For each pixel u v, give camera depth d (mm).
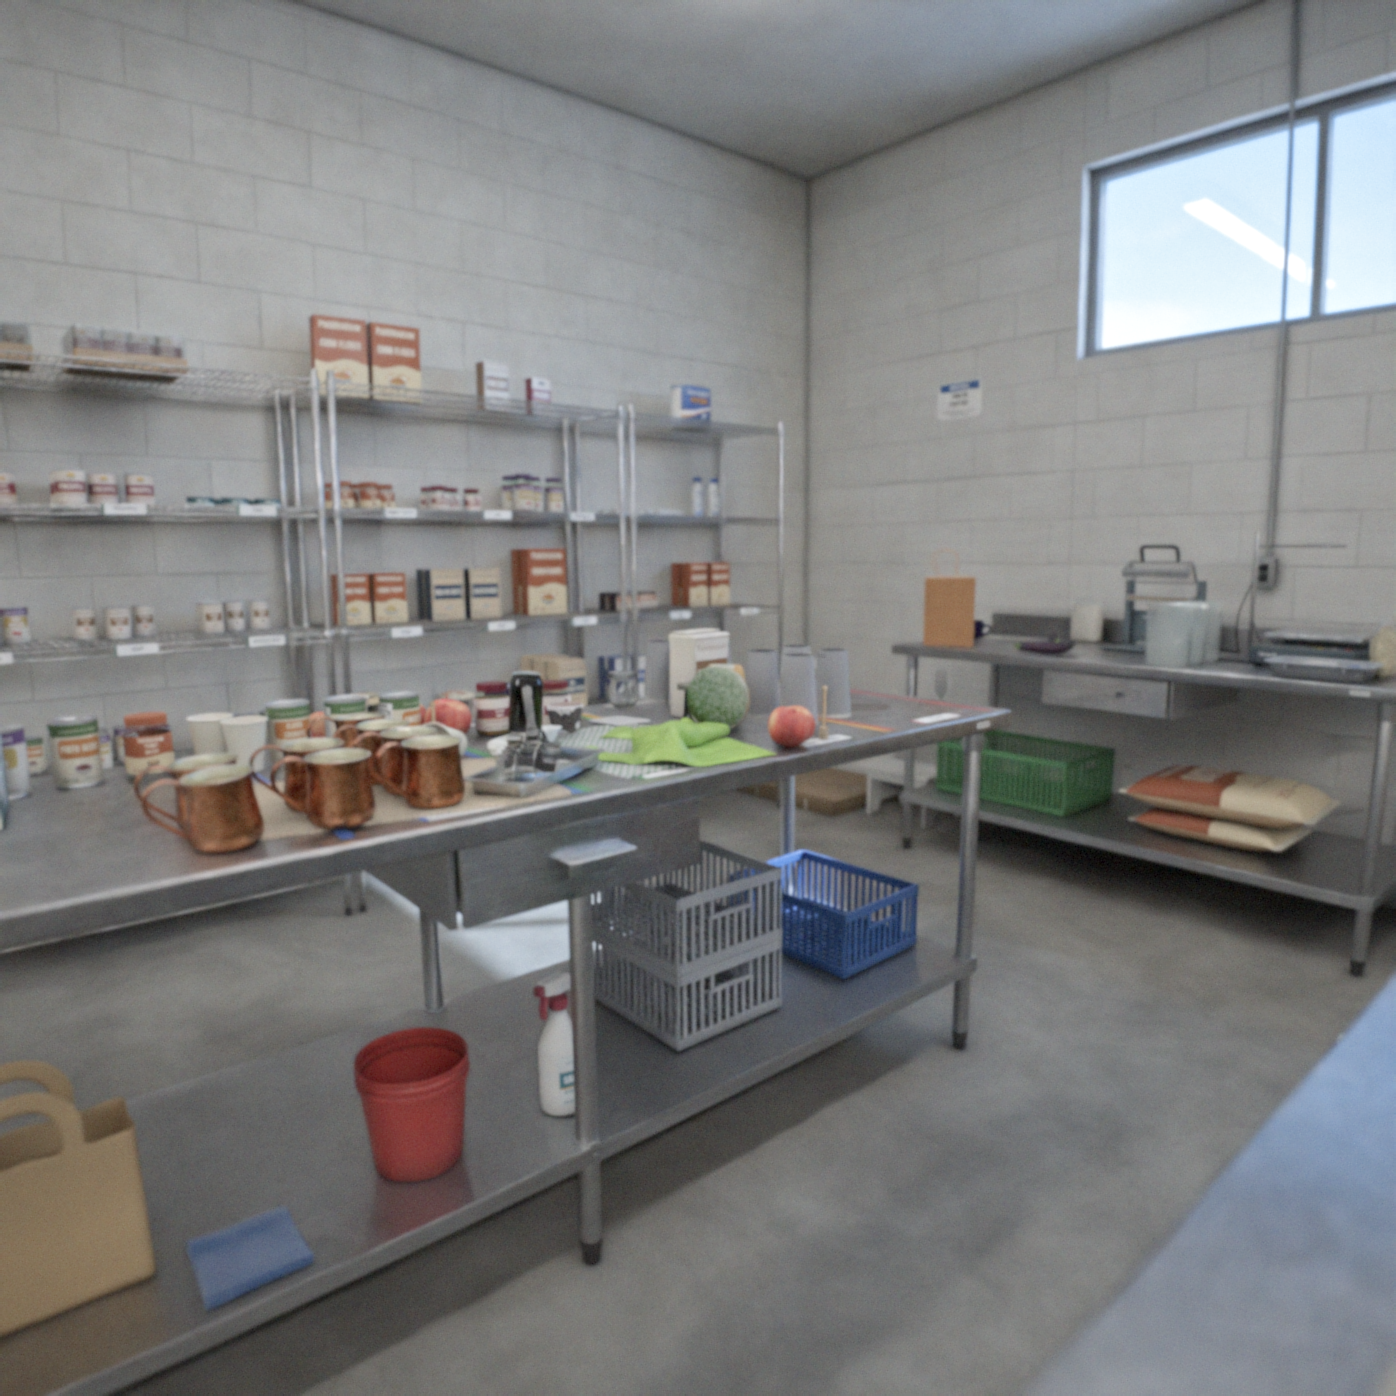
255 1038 2427
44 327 2874
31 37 2744
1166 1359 417
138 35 2929
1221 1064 2259
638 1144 1989
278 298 3323
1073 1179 1850
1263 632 3447
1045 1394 401
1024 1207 1772
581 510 4267
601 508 4336
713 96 4016
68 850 1187
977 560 4412
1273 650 3003
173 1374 1386
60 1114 1176
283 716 1664
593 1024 1571
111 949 2977
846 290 4837
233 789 1169
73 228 2889
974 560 4425
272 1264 1295
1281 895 3383
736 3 3305
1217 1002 2579
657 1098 1735
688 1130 2038
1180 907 3290
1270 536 3399
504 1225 1738
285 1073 1813
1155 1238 1675
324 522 3074
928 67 3758
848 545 5015
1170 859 3111
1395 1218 502
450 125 3654
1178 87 3474
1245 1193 529
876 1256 1652
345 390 3062
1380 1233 491
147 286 3048
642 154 4255
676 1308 1538
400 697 1760
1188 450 3616
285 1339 1462
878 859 3867
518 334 3960
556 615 3915
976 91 3956
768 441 4973
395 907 3362
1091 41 3529
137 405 3074
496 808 1390
